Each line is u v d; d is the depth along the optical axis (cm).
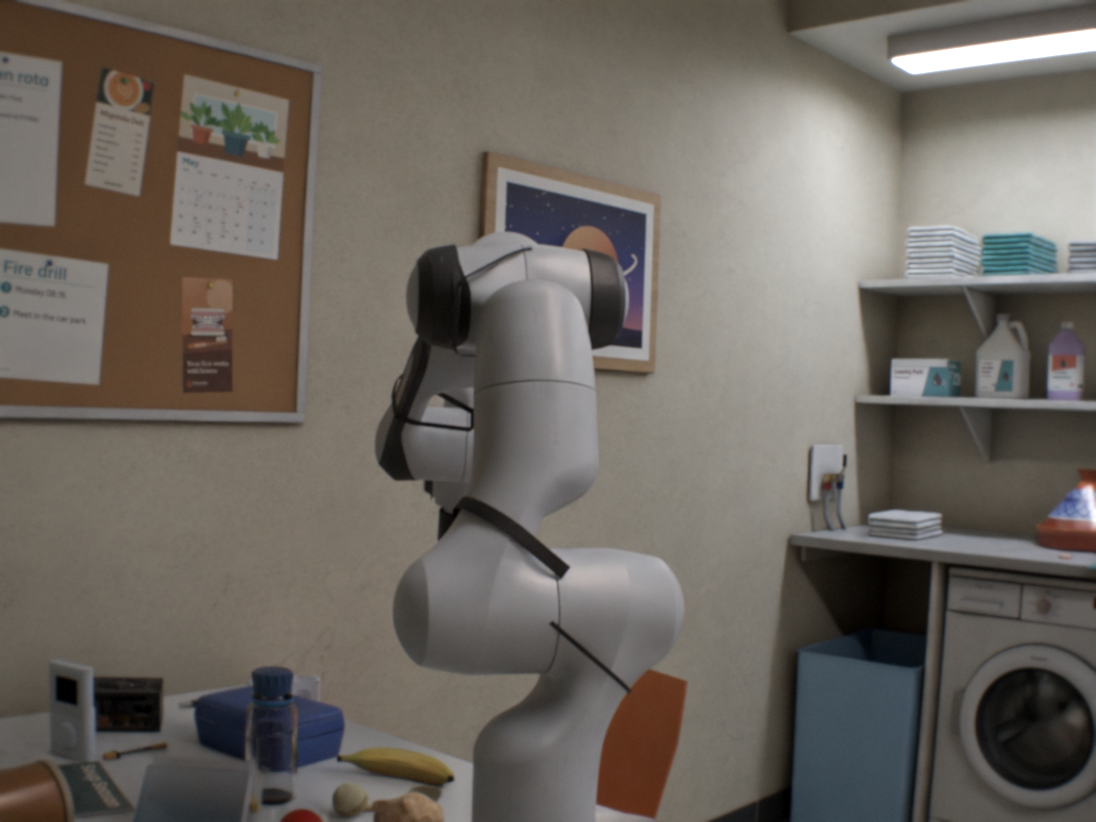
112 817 136.0
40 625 180.7
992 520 367.8
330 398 222.2
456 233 244.1
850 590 374.7
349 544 226.8
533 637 96.5
